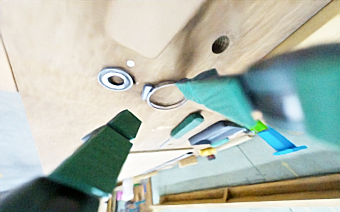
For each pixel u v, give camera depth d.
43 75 0.089
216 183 0.637
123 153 0.056
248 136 0.495
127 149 0.062
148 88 0.114
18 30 0.065
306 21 0.101
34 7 0.059
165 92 0.139
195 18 0.080
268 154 0.503
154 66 0.105
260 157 0.522
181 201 0.739
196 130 0.293
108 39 0.079
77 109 0.130
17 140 1.261
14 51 0.073
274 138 0.368
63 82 0.098
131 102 0.141
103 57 0.088
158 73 0.113
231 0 0.076
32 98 0.105
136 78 0.112
